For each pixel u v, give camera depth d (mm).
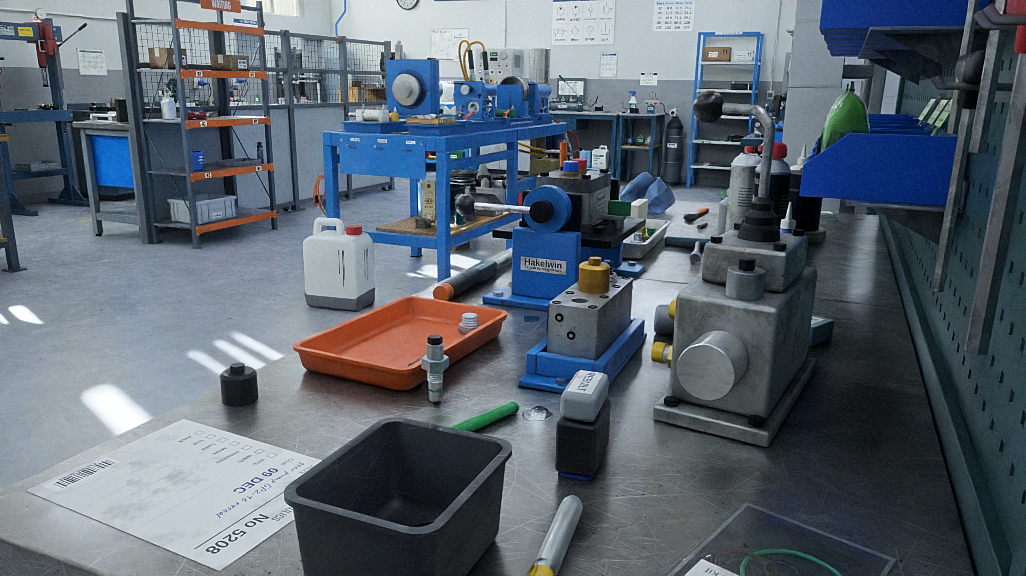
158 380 3120
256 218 6069
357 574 448
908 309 1069
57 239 5787
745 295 680
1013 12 453
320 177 4397
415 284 4666
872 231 1710
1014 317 540
